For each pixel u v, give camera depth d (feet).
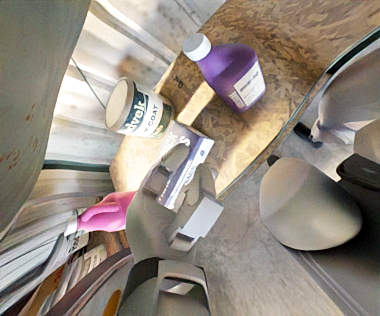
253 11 1.211
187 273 0.228
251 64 0.692
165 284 0.270
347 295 0.242
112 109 1.282
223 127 1.220
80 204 3.663
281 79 0.975
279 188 0.433
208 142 1.172
